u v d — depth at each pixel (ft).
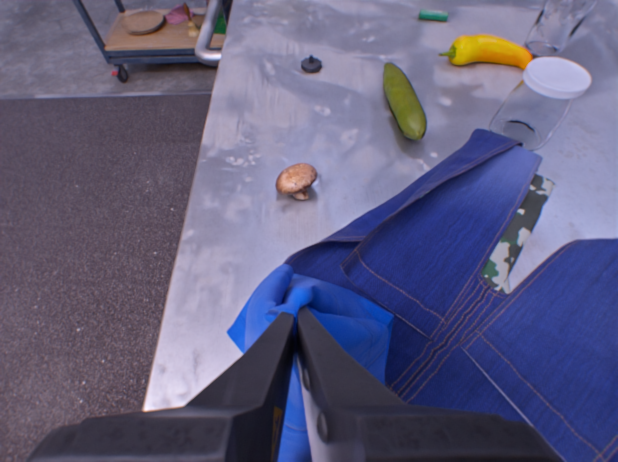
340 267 1.030
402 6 1.960
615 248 0.972
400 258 1.014
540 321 0.916
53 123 5.948
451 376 0.851
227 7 3.040
